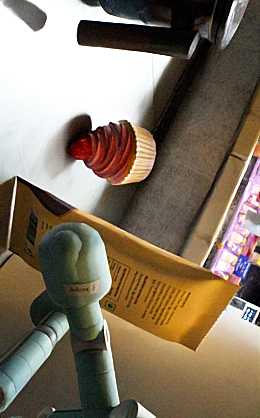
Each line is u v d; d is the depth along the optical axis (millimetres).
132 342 284
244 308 4183
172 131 795
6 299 290
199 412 256
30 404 259
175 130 795
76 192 412
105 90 352
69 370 267
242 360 291
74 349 127
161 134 712
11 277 303
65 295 119
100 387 122
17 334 277
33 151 272
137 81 435
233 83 806
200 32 225
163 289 237
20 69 208
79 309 120
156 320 253
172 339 266
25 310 288
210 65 821
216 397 264
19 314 285
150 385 265
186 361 280
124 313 262
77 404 257
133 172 339
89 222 249
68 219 248
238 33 834
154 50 206
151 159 346
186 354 285
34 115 249
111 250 240
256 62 812
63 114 291
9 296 292
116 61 342
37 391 261
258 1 850
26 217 275
